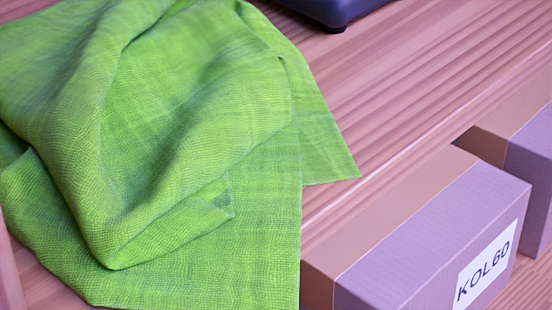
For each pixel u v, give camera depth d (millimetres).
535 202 768
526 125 775
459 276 661
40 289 294
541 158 741
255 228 316
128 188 319
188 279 295
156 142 339
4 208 310
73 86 326
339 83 399
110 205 301
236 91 349
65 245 299
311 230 324
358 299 609
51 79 348
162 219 306
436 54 420
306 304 662
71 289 293
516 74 413
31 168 320
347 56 419
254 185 335
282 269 301
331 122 371
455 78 401
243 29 389
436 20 448
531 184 762
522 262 799
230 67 364
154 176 318
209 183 324
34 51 378
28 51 378
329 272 626
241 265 301
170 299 287
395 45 427
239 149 335
